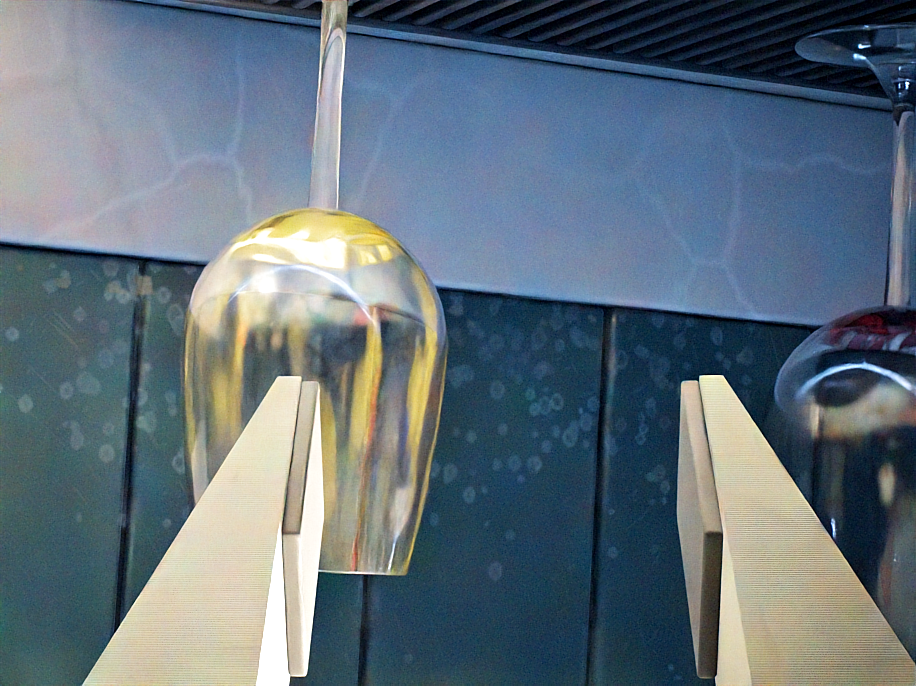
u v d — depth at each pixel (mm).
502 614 914
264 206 882
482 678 909
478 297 920
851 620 230
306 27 895
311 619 266
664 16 810
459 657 906
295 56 891
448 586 906
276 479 258
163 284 873
